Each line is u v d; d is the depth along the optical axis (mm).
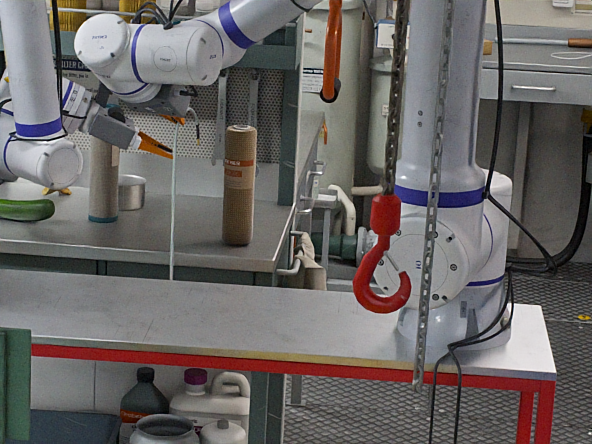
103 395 3942
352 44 5765
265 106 3697
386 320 2962
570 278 6127
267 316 2952
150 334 2835
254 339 2835
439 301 2628
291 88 3651
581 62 5502
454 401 4889
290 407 4783
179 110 2975
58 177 3137
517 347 2860
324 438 4581
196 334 2845
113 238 3419
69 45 3558
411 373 2775
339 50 2402
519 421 3125
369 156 5971
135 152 3756
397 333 2898
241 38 2848
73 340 2803
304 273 3444
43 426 3784
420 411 4801
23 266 3403
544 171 6232
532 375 2758
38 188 3768
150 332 2844
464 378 2770
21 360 2067
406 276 2277
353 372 2782
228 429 3640
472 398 4919
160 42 2753
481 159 6244
